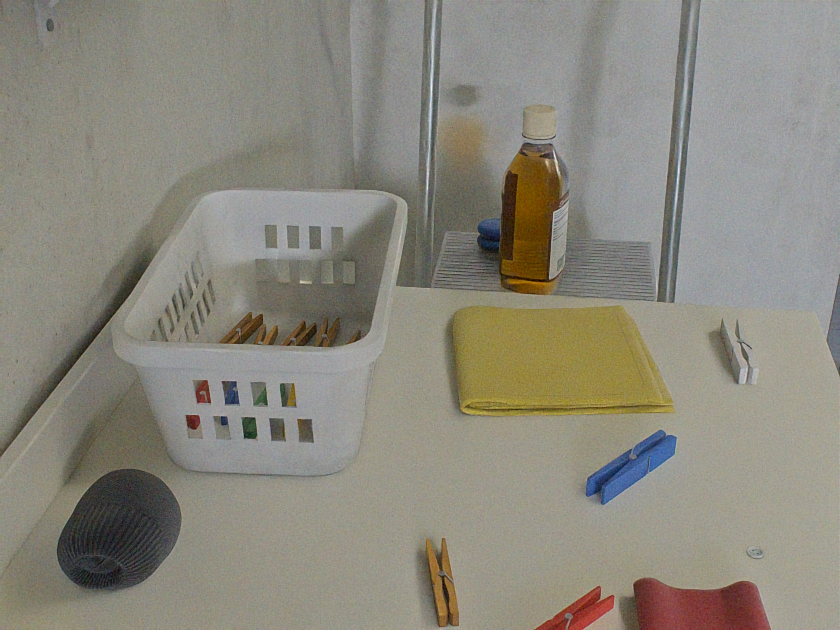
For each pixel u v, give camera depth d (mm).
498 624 682
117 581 699
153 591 709
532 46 1879
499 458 835
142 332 806
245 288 1019
